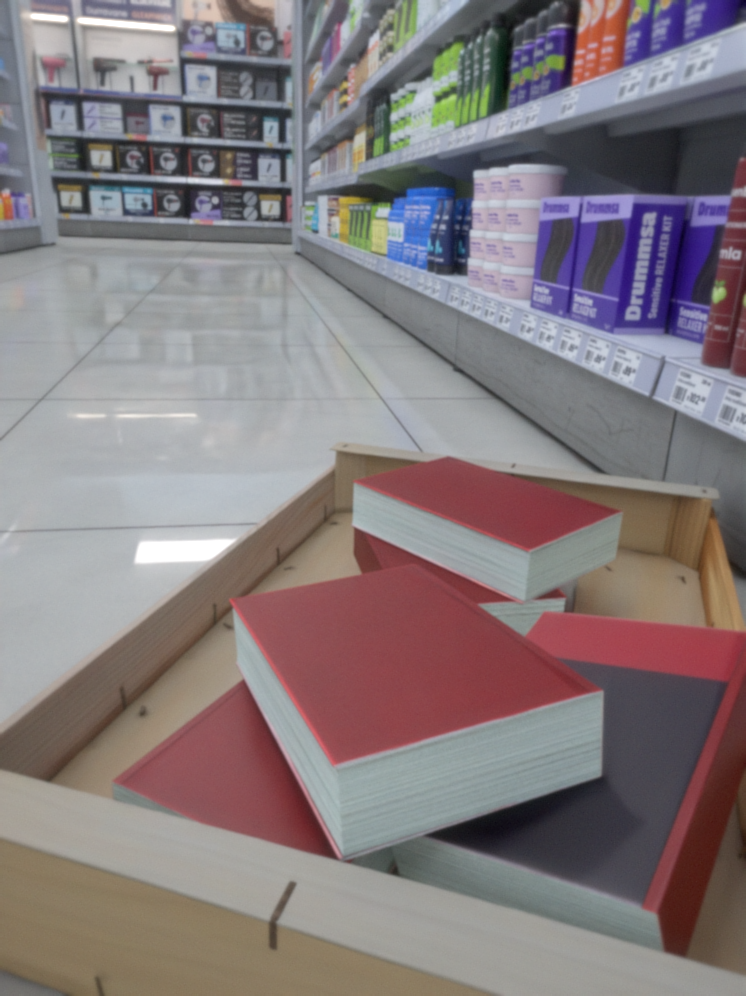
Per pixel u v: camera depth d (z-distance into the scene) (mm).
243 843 317
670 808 338
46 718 445
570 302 1114
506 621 594
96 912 314
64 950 329
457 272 1873
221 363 1712
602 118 1329
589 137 1597
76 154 7109
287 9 7311
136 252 5410
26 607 658
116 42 7221
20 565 732
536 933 283
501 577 597
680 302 970
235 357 1787
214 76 7059
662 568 763
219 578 626
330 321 2430
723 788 372
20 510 861
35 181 5428
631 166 1632
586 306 1059
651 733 384
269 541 711
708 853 351
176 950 306
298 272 4274
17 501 887
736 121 1444
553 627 495
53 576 713
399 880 303
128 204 7229
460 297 1569
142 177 7227
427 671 379
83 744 482
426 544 651
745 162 721
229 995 305
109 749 482
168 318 2356
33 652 593
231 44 7010
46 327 2096
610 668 440
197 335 2069
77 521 838
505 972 268
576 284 1089
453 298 1616
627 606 685
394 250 2329
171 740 423
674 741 375
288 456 1085
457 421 1304
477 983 264
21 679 559
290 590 494
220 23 6942
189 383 1508
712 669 417
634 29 1032
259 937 289
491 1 1815
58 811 331
